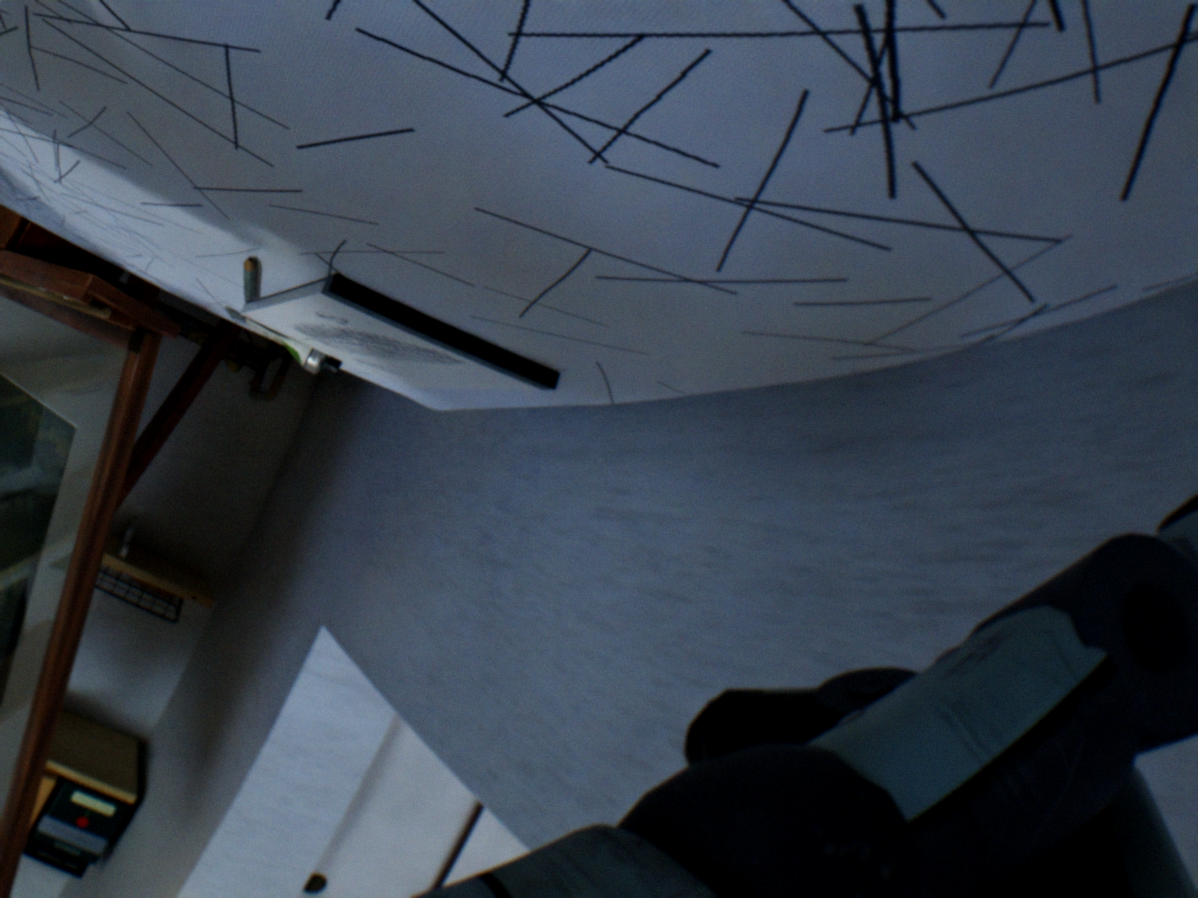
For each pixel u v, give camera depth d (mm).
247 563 1333
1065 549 131
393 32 181
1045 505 151
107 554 1214
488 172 219
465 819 702
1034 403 181
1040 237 126
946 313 169
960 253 146
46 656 562
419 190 250
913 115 122
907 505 217
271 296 491
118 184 420
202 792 750
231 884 578
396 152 233
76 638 569
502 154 206
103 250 651
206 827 655
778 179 159
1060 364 177
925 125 122
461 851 655
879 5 108
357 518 909
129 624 1326
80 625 575
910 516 212
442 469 747
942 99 115
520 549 509
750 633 254
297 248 372
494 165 214
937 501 203
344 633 716
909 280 166
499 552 535
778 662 226
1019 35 95
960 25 101
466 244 274
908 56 112
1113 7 79
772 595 259
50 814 874
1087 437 148
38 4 260
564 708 336
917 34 107
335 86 215
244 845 614
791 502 287
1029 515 155
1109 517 121
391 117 216
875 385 276
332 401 1416
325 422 1378
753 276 202
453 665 482
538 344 349
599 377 359
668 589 331
